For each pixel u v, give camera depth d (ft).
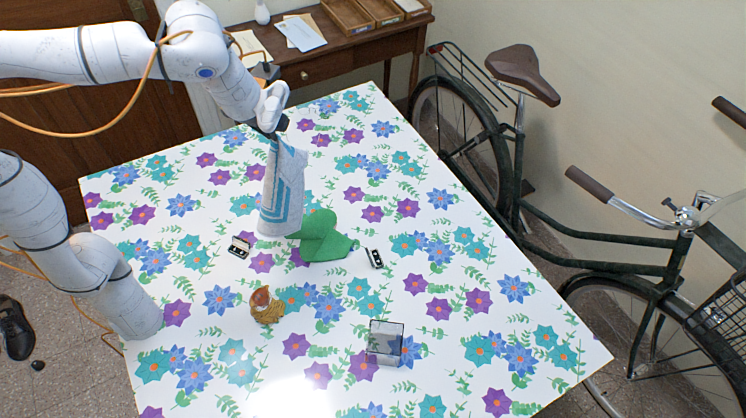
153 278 3.814
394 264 3.987
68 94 5.563
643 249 5.589
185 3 1.944
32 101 5.450
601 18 4.903
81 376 5.766
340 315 3.686
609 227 5.937
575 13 5.162
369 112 5.141
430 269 3.972
